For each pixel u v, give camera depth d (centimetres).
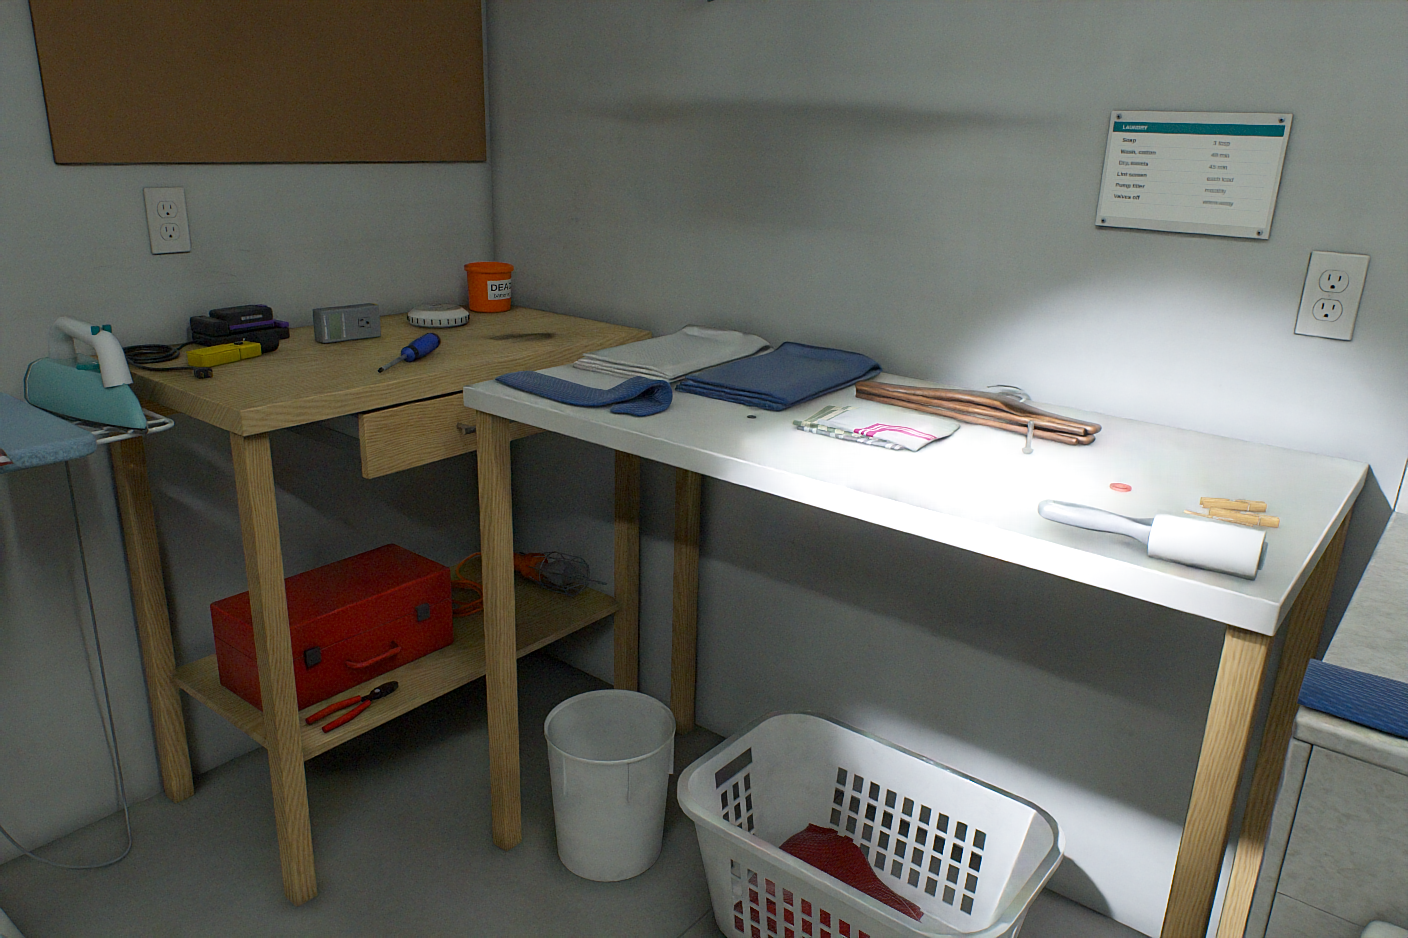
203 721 212.5
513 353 191.5
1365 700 75.3
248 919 176.4
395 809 205.6
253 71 190.3
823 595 206.9
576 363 181.3
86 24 167.6
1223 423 153.0
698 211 204.4
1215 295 149.7
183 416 195.2
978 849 175.4
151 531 189.2
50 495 180.0
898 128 174.2
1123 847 178.7
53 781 191.2
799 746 194.5
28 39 162.7
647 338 215.9
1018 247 166.1
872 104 176.1
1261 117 140.4
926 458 137.8
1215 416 153.5
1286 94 138.6
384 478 234.5
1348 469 139.2
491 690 185.4
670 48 199.6
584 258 226.7
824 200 186.2
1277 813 77.5
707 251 205.2
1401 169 132.7
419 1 213.8
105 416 150.7
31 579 180.6
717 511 219.4
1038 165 161.2
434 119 222.8
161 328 188.5
